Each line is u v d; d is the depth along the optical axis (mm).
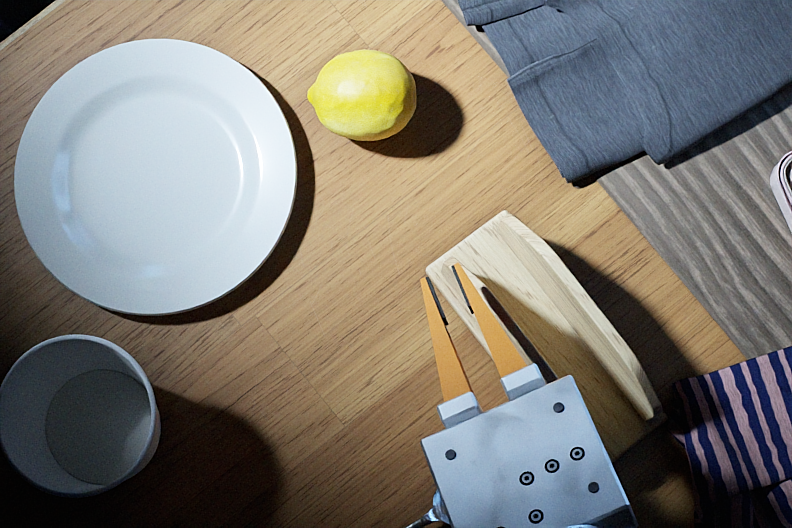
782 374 1028
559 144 1045
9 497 1016
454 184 1052
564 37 1058
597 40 1051
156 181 1044
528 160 1055
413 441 1024
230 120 1048
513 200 1051
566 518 818
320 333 1035
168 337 1034
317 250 1044
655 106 1044
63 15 1070
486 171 1054
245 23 1069
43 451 997
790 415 1023
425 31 1069
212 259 1028
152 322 1035
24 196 1031
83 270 1024
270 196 1033
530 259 998
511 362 882
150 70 1048
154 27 1069
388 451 1023
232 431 1024
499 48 1054
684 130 1040
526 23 1062
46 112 1040
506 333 957
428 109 1060
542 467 837
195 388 1029
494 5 1058
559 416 850
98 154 1047
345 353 1033
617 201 1050
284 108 1060
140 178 1044
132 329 1035
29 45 1066
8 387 931
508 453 847
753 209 1050
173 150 1047
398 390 1029
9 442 932
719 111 1041
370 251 1044
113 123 1050
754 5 1051
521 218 1049
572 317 1001
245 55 1066
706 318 1039
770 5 1051
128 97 1052
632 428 1016
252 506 1016
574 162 1039
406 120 1019
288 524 1015
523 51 1053
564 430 844
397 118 1010
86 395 1019
